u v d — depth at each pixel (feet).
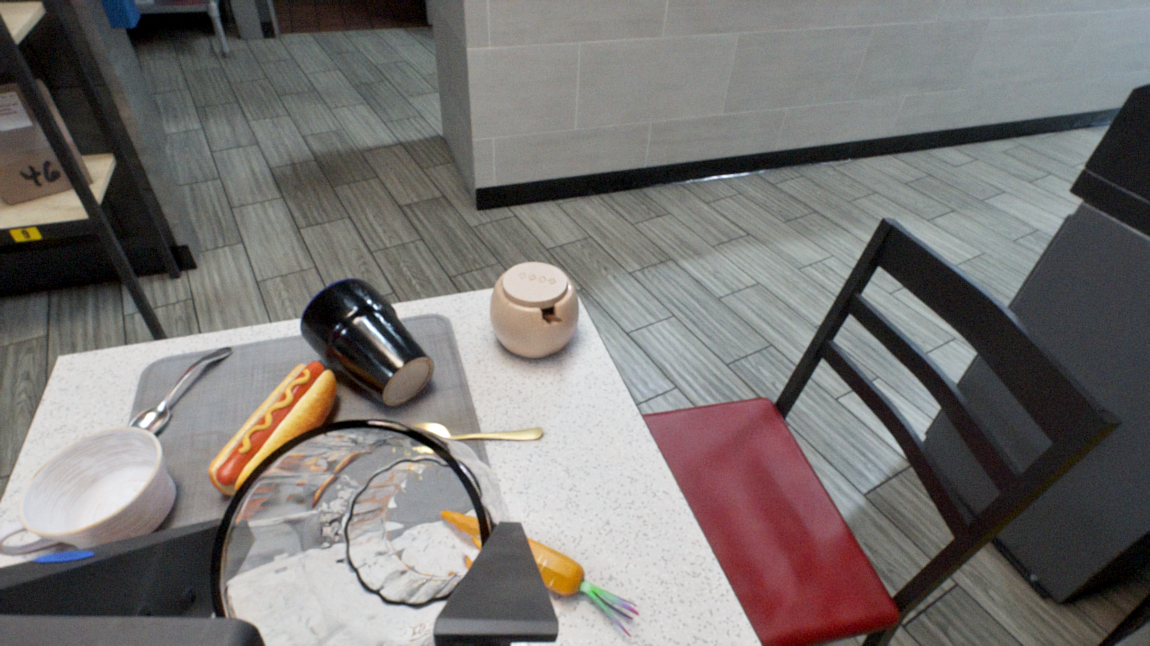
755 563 2.774
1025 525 4.437
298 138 9.052
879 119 9.235
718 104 8.105
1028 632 4.197
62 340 5.751
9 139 4.750
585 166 8.012
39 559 0.424
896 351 2.825
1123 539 3.830
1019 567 4.510
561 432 2.135
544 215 7.836
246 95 10.089
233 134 9.035
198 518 1.816
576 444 2.100
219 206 7.587
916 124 9.562
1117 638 4.139
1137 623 4.067
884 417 2.908
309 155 8.683
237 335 2.405
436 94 10.544
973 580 4.458
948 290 2.568
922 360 2.695
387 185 8.182
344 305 2.106
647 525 1.886
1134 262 3.496
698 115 8.107
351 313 2.092
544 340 2.283
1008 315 2.321
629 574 1.766
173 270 6.432
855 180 9.019
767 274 7.141
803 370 3.339
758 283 7.013
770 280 7.056
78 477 1.803
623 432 2.150
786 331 6.404
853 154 9.492
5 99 4.668
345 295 2.131
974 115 9.874
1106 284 3.651
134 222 6.177
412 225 7.516
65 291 6.265
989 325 2.406
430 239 7.302
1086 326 3.799
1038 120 10.461
